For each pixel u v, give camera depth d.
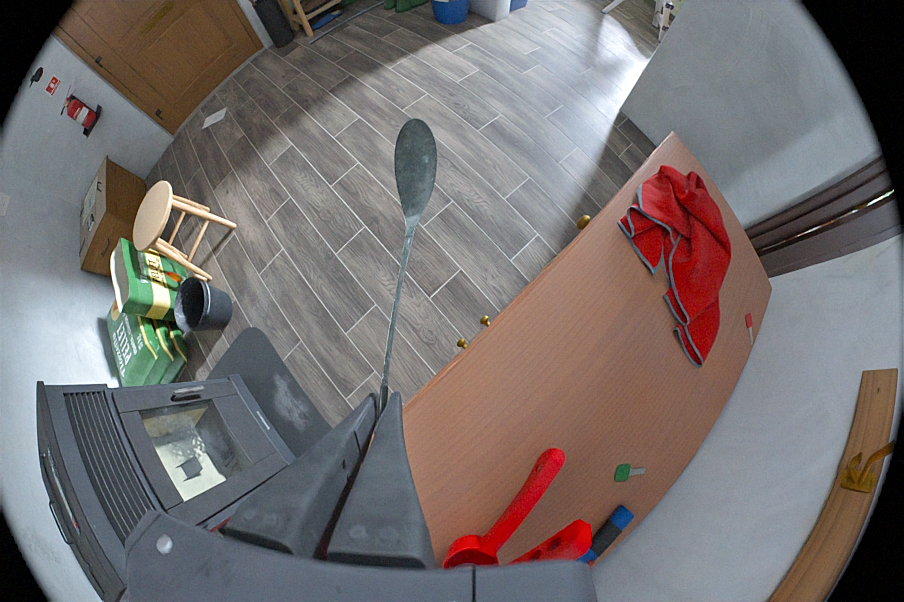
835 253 0.357
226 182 1.301
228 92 1.397
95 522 0.194
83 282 0.842
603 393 0.305
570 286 0.318
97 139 0.747
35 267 0.411
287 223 1.249
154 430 0.677
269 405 1.172
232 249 1.255
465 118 1.259
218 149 1.336
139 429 0.492
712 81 0.611
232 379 1.084
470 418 0.310
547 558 0.163
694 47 0.557
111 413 0.421
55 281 0.586
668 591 0.163
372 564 0.057
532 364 0.312
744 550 0.115
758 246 0.889
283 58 1.393
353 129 1.282
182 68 1.033
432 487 0.304
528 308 0.318
